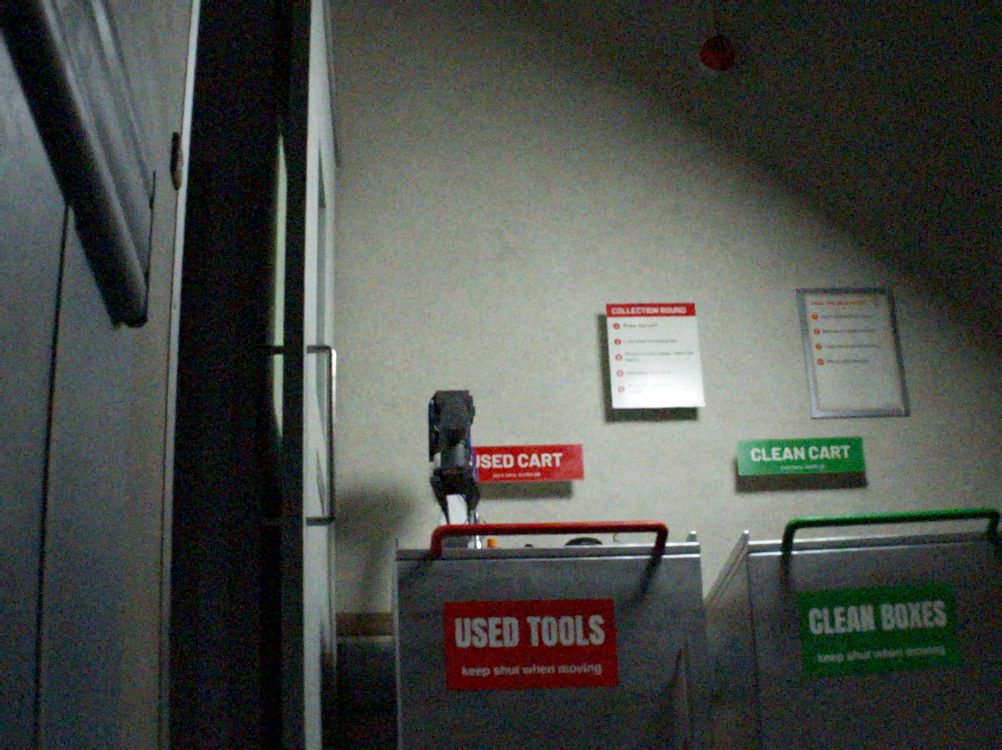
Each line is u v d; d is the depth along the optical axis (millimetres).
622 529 2836
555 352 3775
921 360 3812
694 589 2868
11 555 937
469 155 3973
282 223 3192
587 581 2860
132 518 1380
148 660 1431
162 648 1507
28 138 998
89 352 1204
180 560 2557
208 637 2511
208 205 2813
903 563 2906
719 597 3211
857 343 3818
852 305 3857
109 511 1271
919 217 3969
